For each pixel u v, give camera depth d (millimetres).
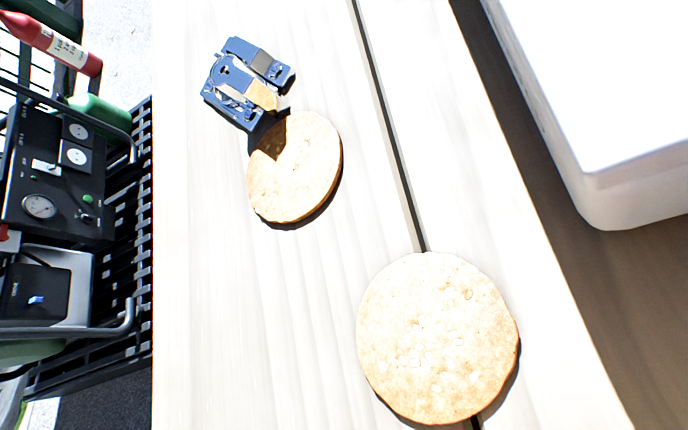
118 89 1886
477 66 143
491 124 134
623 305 104
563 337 109
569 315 109
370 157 156
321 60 183
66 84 2171
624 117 64
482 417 114
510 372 111
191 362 176
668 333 99
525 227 121
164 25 266
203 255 190
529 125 128
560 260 114
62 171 1168
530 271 117
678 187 76
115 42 2023
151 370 1283
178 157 220
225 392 162
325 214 160
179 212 207
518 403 110
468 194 132
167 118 236
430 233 135
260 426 150
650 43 65
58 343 1150
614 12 69
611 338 104
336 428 134
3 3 2080
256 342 161
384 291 135
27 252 1075
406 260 134
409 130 150
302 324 152
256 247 174
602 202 82
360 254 147
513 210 124
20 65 2019
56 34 1882
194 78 232
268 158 180
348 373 137
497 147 131
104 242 1272
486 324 116
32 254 1088
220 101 201
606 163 64
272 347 156
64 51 1899
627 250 107
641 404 98
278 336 156
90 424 1359
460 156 137
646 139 62
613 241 109
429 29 157
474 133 137
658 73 64
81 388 1388
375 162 154
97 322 1227
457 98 143
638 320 102
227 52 204
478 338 116
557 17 74
